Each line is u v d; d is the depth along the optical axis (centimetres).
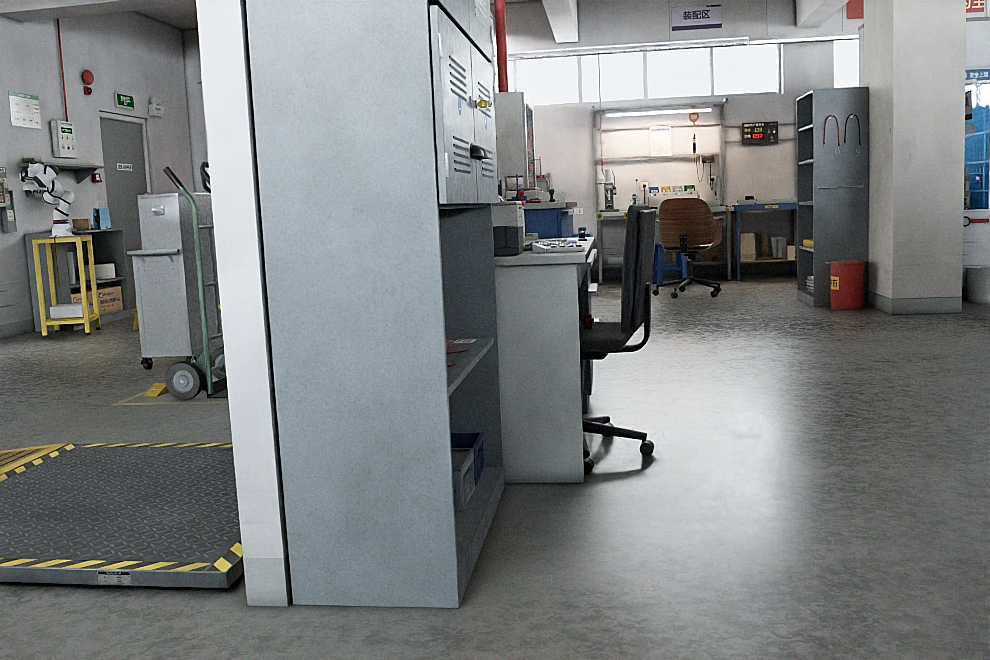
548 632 189.0
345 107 190.3
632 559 225.8
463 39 217.3
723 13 993.5
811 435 333.4
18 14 749.4
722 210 950.1
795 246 1017.8
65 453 332.8
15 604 213.4
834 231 700.0
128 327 787.1
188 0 738.0
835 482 277.7
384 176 191.2
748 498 267.2
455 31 206.1
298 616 201.8
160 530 244.8
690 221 805.6
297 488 203.8
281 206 195.2
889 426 340.4
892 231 636.5
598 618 194.3
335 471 202.0
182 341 549.3
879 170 662.4
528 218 423.5
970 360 461.9
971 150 690.3
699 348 539.3
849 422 349.4
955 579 203.8
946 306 638.3
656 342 569.7
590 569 220.9
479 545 234.4
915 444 314.5
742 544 231.9
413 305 194.3
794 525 243.3
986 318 606.5
